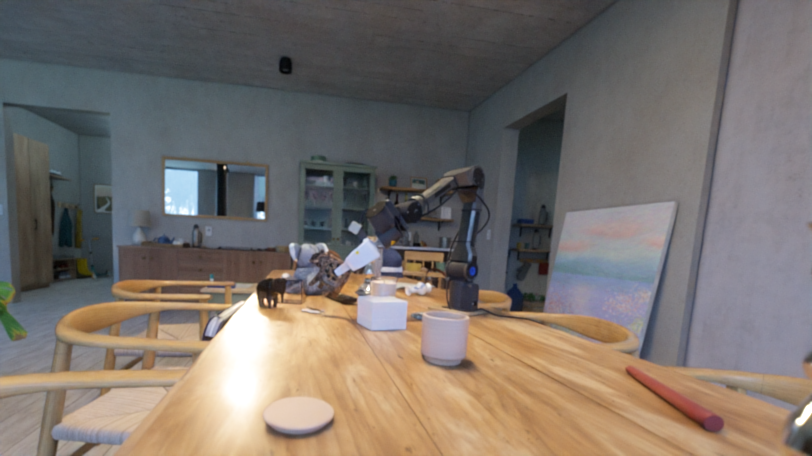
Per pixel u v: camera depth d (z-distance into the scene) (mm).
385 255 2237
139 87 4558
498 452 371
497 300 2061
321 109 4919
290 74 4362
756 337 1955
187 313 4553
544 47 3511
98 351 2963
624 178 2704
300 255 1381
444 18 3145
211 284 2119
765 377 839
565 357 721
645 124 2552
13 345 3005
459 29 3292
